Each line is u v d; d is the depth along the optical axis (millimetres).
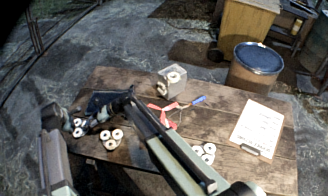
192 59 2504
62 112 544
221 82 2403
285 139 1143
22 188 1333
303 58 2905
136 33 2593
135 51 2400
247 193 439
